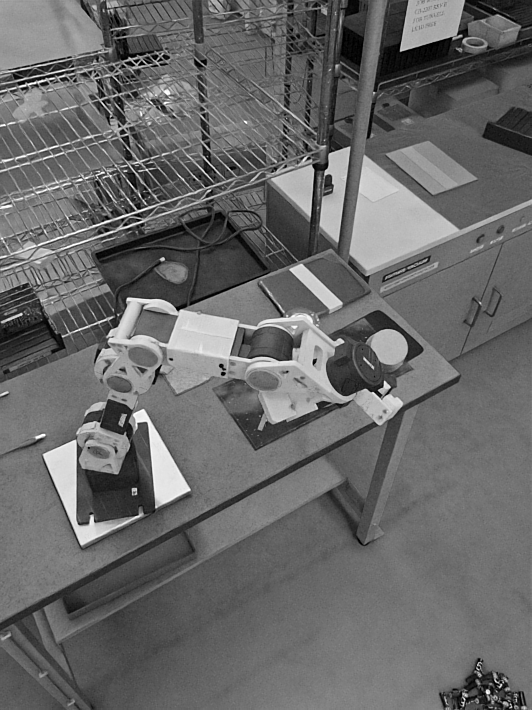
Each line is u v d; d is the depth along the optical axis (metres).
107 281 1.616
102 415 0.908
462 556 1.904
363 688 1.667
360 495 1.857
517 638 1.752
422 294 1.883
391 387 0.879
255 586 1.840
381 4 1.151
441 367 1.272
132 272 1.677
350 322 1.351
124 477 1.040
